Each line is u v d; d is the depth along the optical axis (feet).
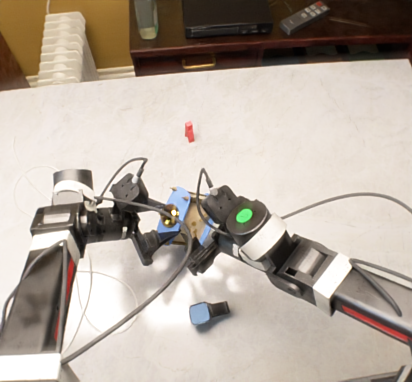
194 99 3.457
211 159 3.217
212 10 3.776
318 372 2.580
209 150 3.251
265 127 3.348
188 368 2.584
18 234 2.942
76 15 4.751
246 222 1.758
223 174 3.164
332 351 2.634
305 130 3.342
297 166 3.201
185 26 3.686
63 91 3.484
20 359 1.125
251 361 2.606
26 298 1.349
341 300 1.534
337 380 2.559
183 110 3.408
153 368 2.581
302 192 3.109
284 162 3.214
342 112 3.423
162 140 3.285
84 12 4.965
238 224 1.775
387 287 1.469
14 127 3.327
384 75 3.604
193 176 3.154
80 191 1.922
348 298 1.512
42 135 3.296
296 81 3.553
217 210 1.925
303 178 3.158
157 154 3.231
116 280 2.814
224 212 1.939
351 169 3.197
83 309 2.708
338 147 3.279
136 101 3.443
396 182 3.155
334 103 3.461
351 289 1.530
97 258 2.877
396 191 3.122
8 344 1.197
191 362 2.600
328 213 3.040
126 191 1.982
